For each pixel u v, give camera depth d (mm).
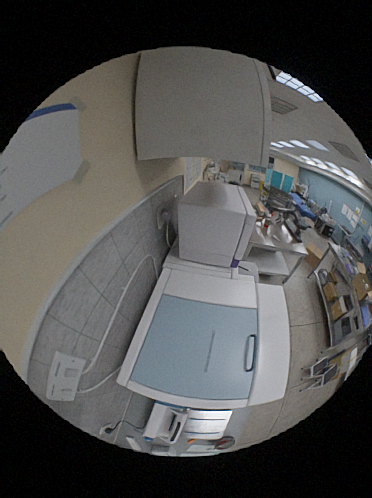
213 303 346
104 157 170
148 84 93
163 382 184
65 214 134
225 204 372
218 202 383
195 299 355
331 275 1322
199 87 99
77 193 145
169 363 223
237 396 141
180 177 636
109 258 250
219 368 209
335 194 2294
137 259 373
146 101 136
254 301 337
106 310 247
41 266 101
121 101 113
